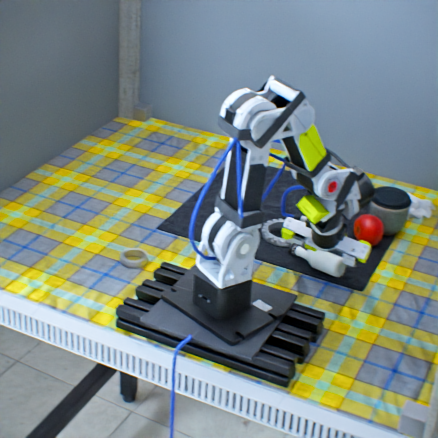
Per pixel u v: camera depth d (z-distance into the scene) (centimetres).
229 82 218.1
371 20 195.6
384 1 192.5
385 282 169.4
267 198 196.3
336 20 199.3
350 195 151.2
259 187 139.9
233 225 141.4
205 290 146.3
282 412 137.3
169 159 211.4
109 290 162.0
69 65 204.9
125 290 162.3
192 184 200.7
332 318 158.1
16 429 259.6
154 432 262.2
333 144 212.1
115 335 150.8
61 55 200.8
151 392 278.0
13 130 190.9
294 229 163.6
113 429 262.3
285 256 175.3
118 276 166.2
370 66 200.0
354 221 189.3
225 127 135.1
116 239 177.9
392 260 176.6
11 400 270.6
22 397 272.1
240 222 139.2
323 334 153.7
